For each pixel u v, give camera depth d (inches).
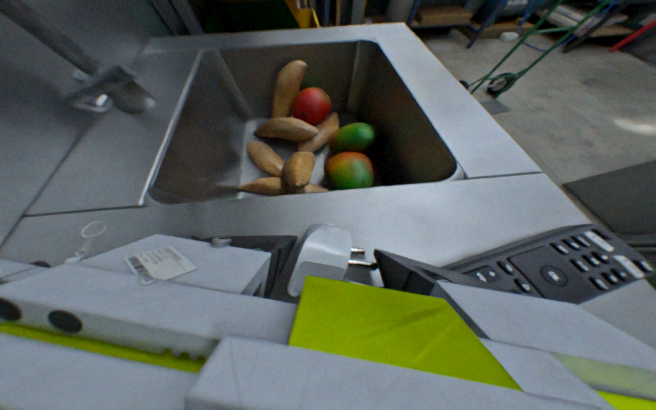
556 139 51.20
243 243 2.81
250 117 18.78
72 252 5.58
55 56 7.68
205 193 10.24
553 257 4.51
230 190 13.35
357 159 12.05
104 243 5.70
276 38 12.77
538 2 72.53
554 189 6.35
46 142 7.04
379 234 5.68
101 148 7.76
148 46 12.53
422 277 2.45
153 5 14.61
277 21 26.86
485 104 59.10
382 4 76.38
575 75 66.74
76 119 8.08
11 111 6.31
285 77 13.38
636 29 70.42
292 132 13.87
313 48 12.87
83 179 6.96
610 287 4.24
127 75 5.54
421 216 5.95
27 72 6.82
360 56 13.66
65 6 8.29
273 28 27.66
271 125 14.65
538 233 5.60
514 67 70.23
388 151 12.87
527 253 4.59
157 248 2.04
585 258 4.49
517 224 5.75
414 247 5.46
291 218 6.00
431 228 5.74
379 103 13.18
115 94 7.83
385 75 11.66
